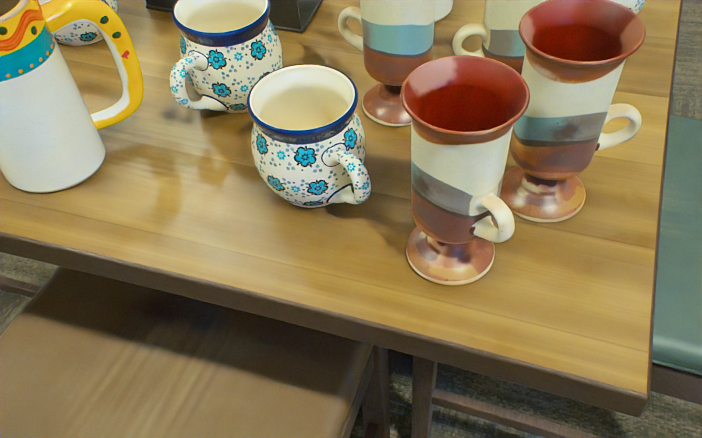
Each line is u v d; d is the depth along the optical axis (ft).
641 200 1.787
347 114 1.611
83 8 1.729
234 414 2.436
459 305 1.593
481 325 1.555
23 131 1.739
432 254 1.639
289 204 1.833
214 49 1.898
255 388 2.498
